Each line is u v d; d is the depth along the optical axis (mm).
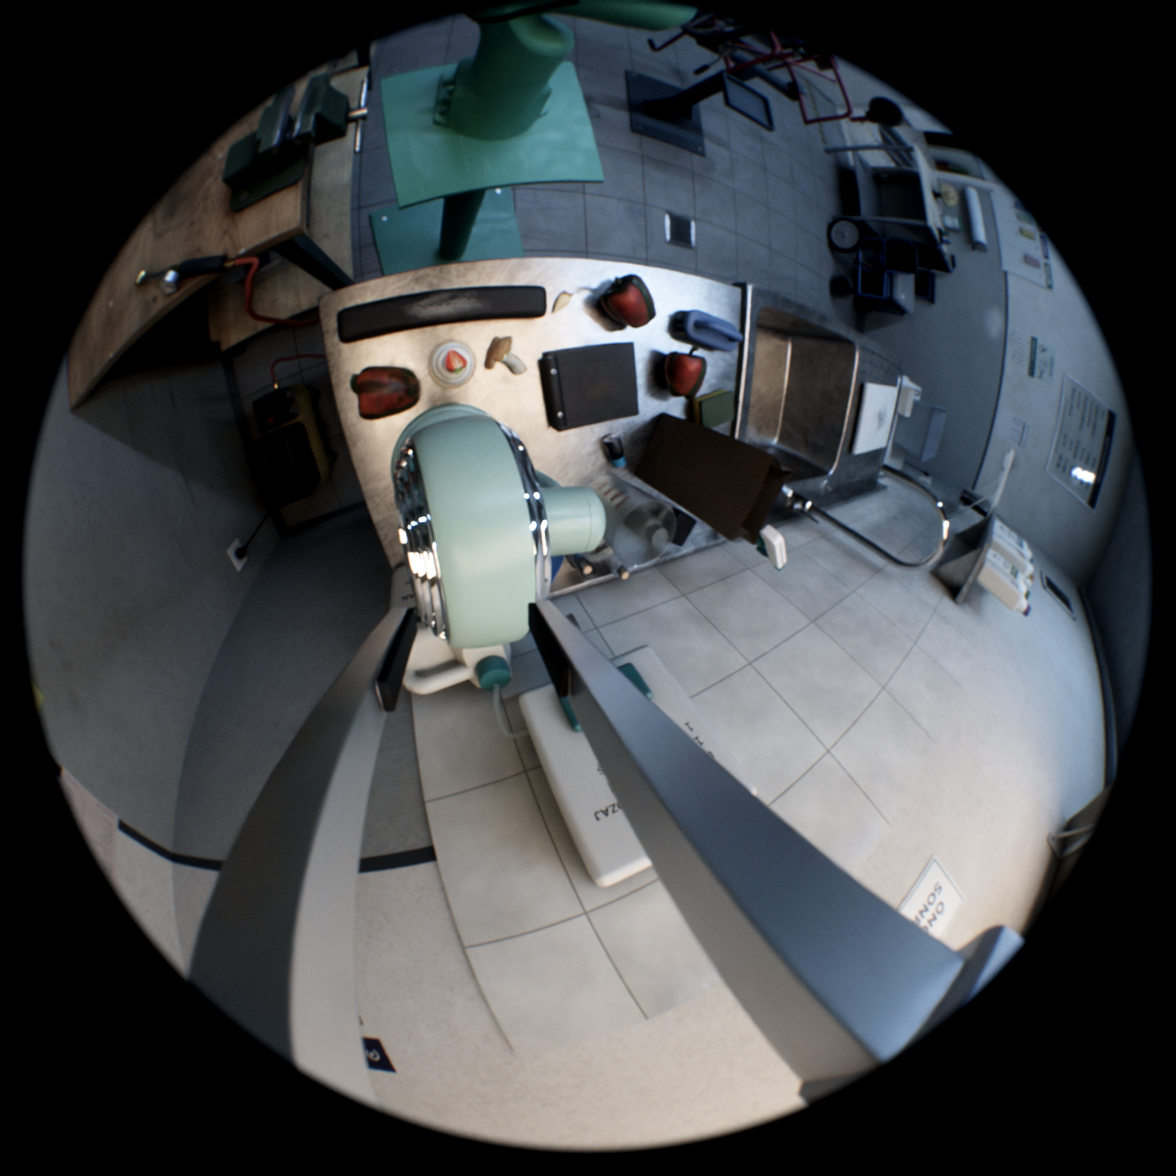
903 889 171
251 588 747
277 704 445
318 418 933
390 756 404
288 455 689
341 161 284
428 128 150
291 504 1039
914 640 497
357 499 1182
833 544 796
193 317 310
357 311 276
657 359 521
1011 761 209
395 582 492
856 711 409
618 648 562
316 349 787
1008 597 409
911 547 779
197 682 411
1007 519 1046
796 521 900
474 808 350
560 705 365
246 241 132
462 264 319
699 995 153
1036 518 791
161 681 287
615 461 584
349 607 673
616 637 582
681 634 580
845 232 1016
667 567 738
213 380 516
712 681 496
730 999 139
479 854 302
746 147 687
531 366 451
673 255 1088
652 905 251
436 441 221
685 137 639
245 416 754
